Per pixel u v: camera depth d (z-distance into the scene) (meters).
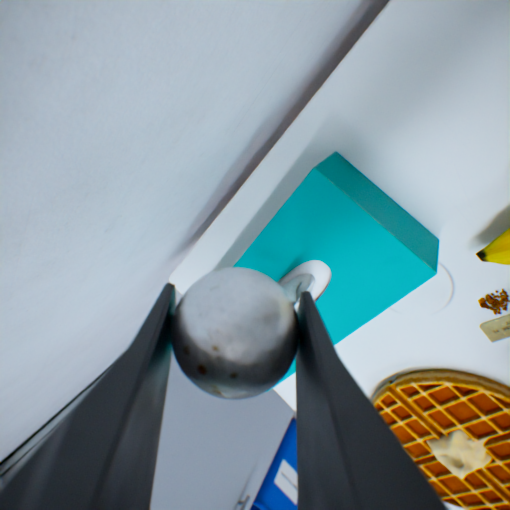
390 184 0.295
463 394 0.327
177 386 1.257
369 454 0.078
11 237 0.158
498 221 0.270
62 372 0.554
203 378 0.103
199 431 1.208
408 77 0.258
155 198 0.261
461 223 0.282
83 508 0.066
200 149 0.253
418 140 0.272
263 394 1.441
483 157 0.258
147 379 0.094
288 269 0.304
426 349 0.342
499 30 0.226
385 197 0.292
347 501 0.073
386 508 0.070
